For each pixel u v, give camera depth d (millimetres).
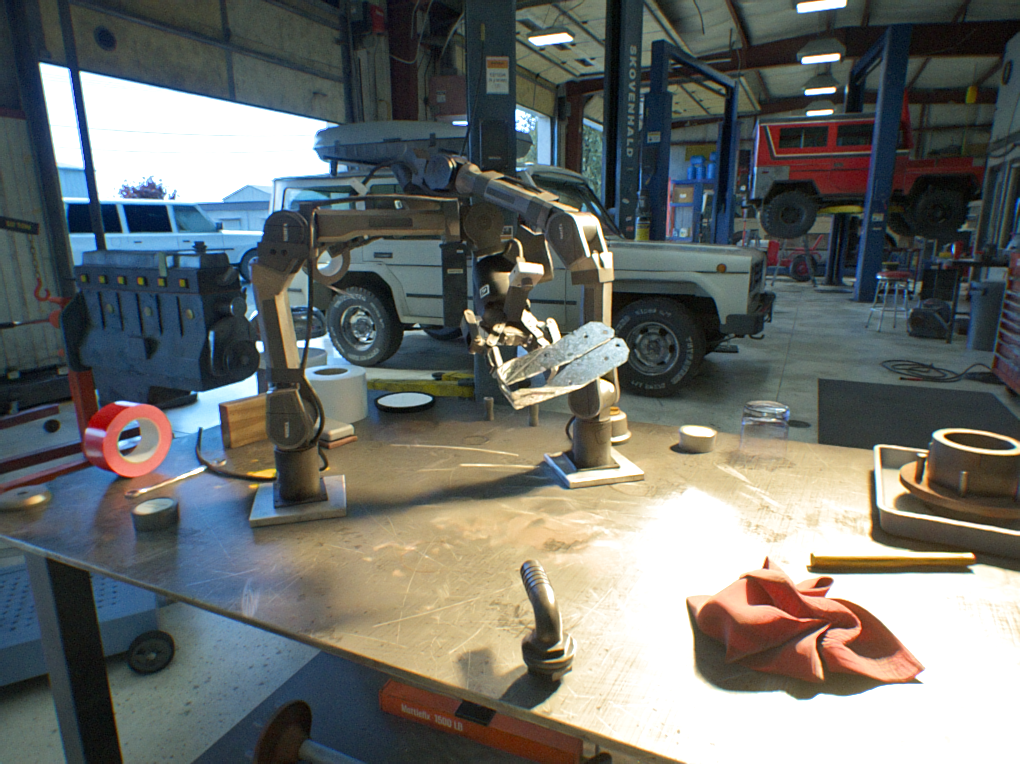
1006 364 4723
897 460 1132
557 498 1026
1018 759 525
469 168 1133
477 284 937
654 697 594
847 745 539
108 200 12308
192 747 1626
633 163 6823
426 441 1301
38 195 5152
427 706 1410
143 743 1641
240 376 2595
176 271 2512
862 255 10388
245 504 1013
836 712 575
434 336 7310
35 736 1667
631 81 6593
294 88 7378
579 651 659
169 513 936
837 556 807
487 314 877
